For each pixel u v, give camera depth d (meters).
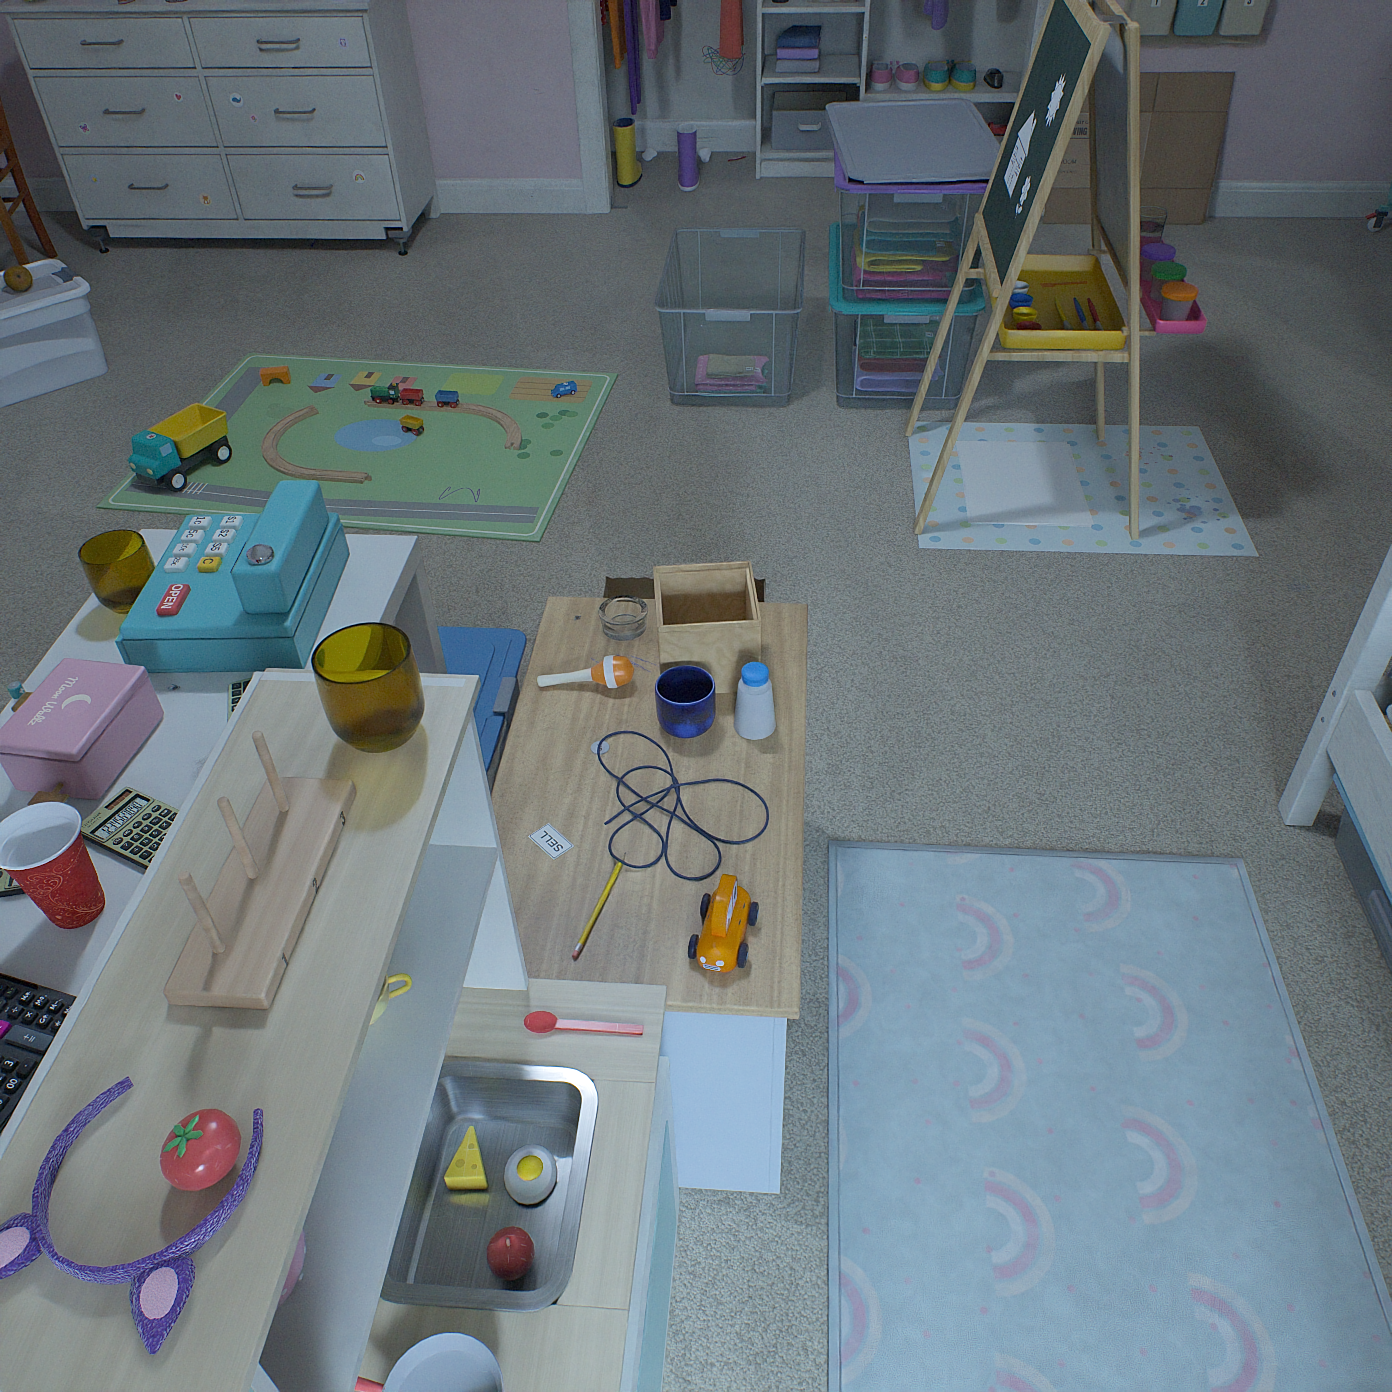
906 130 3.214
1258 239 4.284
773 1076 1.504
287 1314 0.845
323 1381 0.812
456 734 0.985
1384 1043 1.868
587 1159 1.176
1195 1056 1.852
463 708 1.009
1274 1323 1.560
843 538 2.939
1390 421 3.301
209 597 1.408
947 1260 1.630
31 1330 0.643
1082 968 1.978
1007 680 2.530
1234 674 2.527
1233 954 1.991
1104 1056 1.856
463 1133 1.276
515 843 1.588
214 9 3.843
